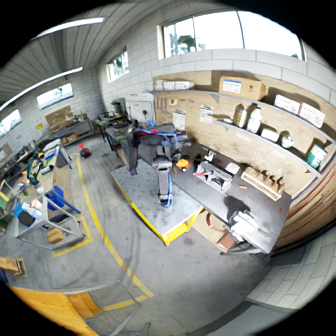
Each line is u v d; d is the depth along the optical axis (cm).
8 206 42.0
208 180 85.3
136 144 71.7
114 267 96.5
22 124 189.2
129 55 108.2
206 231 120.1
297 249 50.6
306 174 49.9
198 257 108.5
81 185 204.4
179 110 127.0
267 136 59.6
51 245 90.6
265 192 74.6
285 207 61.4
